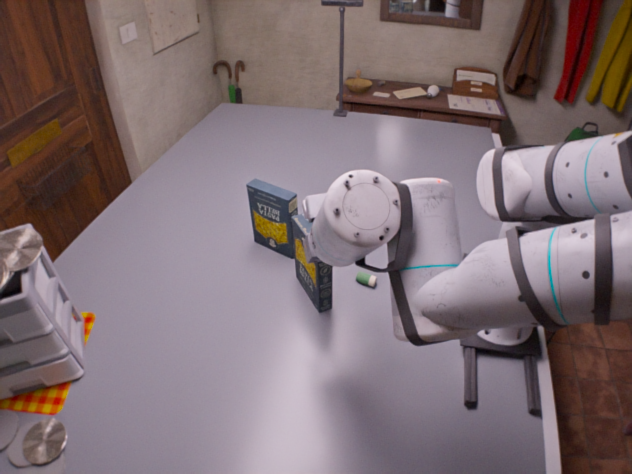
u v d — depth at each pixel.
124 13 1.603
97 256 1.096
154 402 0.758
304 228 0.881
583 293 0.341
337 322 0.921
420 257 0.503
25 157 1.334
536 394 0.738
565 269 0.353
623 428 1.461
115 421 0.719
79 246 1.130
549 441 0.680
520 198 0.575
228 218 1.229
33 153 1.374
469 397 0.744
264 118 1.811
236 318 0.931
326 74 2.454
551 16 1.914
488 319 0.432
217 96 2.636
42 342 0.700
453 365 0.825
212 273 1.045
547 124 2.301
